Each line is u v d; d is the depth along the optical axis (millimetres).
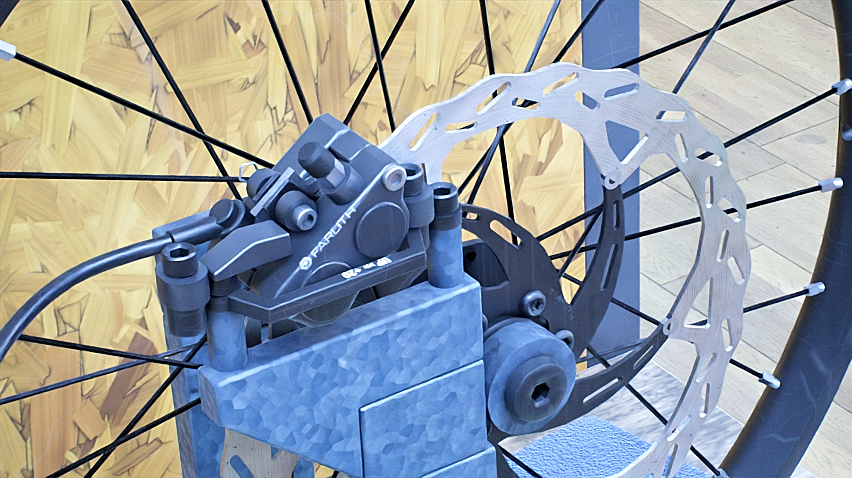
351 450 689
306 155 637
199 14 1039
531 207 1201
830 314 883
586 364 1273
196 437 816
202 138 681
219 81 1060
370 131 1121
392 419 693
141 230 1070
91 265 648
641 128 724
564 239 1224
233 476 689
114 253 652
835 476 2674
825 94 835
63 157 1030
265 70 1071
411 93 1125
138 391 1107
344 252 651
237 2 1047
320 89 1094
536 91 693
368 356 678
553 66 693
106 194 1051
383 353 680
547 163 1194
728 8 784
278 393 664
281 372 662
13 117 1007
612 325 1278
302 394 669
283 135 1093
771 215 3201
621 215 734
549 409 722
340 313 658
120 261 652
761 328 2954
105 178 701
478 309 695
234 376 654
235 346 652
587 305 743
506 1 1135
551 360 717
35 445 1087
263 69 1071
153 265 1082
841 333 884
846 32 830
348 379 677
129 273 1076
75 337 1074
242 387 656
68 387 1083
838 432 2749
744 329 2953
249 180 662
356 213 648
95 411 1098
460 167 1162
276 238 641
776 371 898
